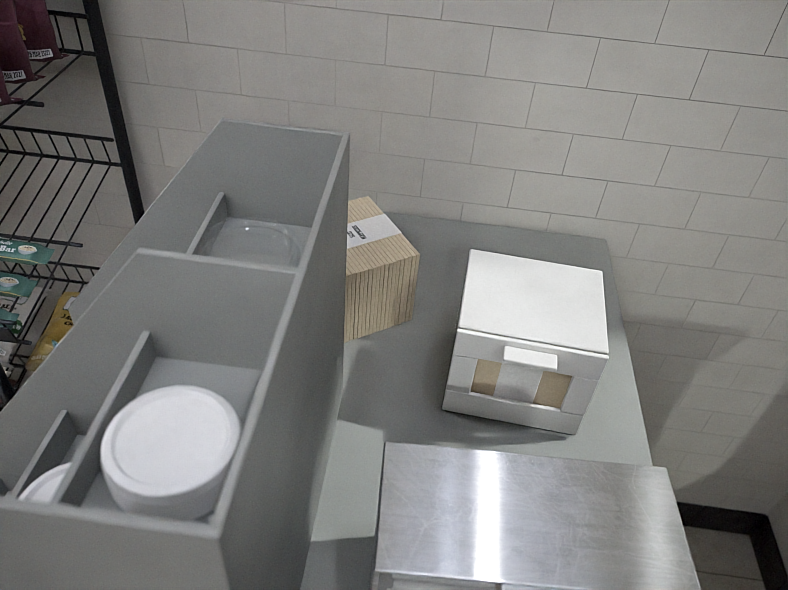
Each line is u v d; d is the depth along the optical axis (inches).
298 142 24.43
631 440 33.31
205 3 38.58
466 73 39.54
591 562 21.15
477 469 23.41
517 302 31.15
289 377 18.04
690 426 58.32
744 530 67.62
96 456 17.99
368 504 29.77
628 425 33.99
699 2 35.46
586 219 45.36
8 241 39.45
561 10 36.54
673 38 36.84
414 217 46.07
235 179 25.85
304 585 26.93
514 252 43.91
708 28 36.27
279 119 43.02
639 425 34.04
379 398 34.22
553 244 44.84
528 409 32.17
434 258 42.90
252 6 38.38
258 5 38.30
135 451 17.35
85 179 48.08
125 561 13.73
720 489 63.92
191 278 18.90
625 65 38.13
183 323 20.20
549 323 30.25
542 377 31.55
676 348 52.33
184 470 17.03
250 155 25.05
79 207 49.89
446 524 21.79
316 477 27.44
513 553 21.21
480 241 44.55
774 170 41.36
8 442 25.97
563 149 42.08
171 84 42.27
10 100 34.14
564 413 31.88
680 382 54.82
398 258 34.88
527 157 42.75
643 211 44.41
